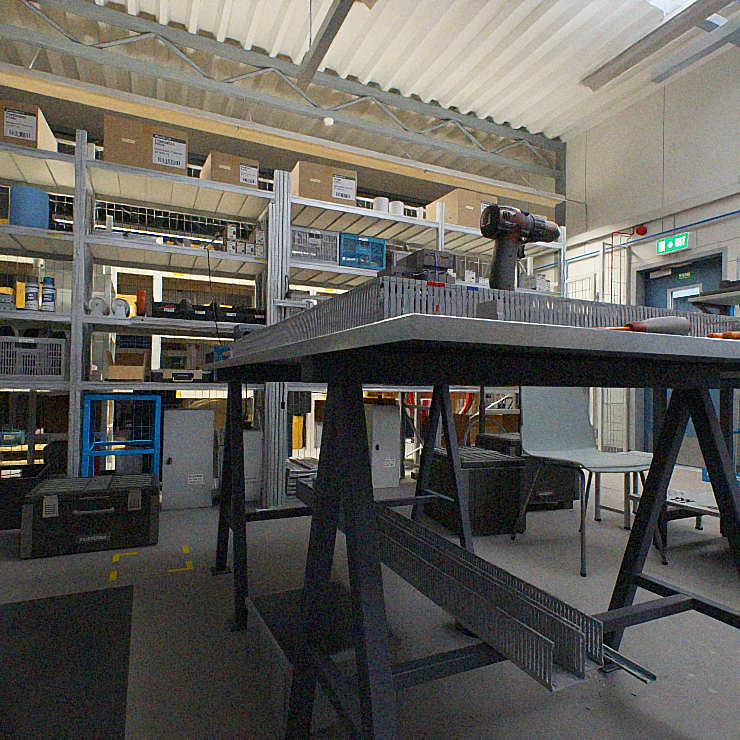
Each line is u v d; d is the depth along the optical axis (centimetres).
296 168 337.4
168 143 296.8
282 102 488.0
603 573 214.0
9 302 263.3
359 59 497.7
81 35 468.5
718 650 153.5
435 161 717.9
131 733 113.4
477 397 501.3
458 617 106.4
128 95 390.7
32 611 170.7
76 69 523.6
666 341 62.2
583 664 86.1
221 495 199.1
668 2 352.0
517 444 309.6
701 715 123.1
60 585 193.1
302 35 460.2
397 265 96.6
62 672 135.7
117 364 307.4
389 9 420.2
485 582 110.4
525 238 95.5
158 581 197.8
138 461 323.3
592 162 602.6
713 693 132.0
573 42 458.8
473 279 393.5
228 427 191.4
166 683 131.8
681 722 120.3
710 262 488.9
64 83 369.3
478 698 127.5
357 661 72.0
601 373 106.5
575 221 623.9
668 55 485.2
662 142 521.6
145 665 140.0
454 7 417.0
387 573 209.3
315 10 427.2
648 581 131.2
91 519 229.7
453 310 71.9
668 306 526.2
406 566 127.3
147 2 429.2
